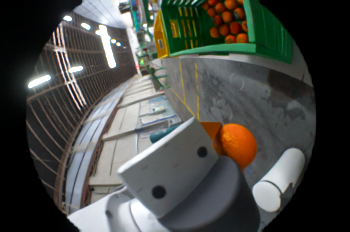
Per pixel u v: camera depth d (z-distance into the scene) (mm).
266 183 332
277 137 603
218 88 1542
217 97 1663
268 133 731
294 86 325
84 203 1932
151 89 13140
